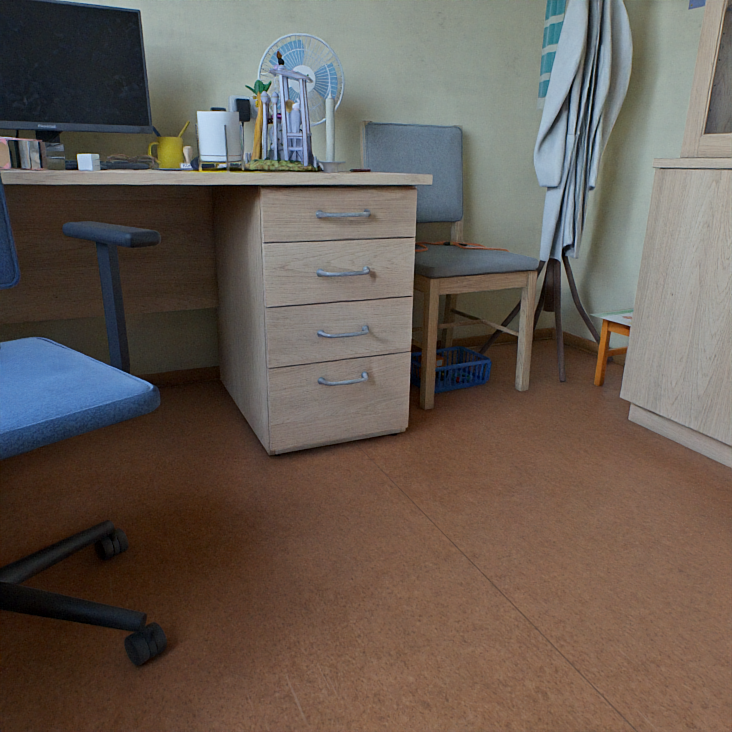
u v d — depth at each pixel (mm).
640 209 2375
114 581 1181
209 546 1293
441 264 1917
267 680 960
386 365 1717
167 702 918
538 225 2701
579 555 1281
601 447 1777
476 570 1228
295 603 1129
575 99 2063
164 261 1983
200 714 899
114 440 1776
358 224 1559
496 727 885
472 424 1922
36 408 806
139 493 1495
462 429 1884
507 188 2580
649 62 2262
